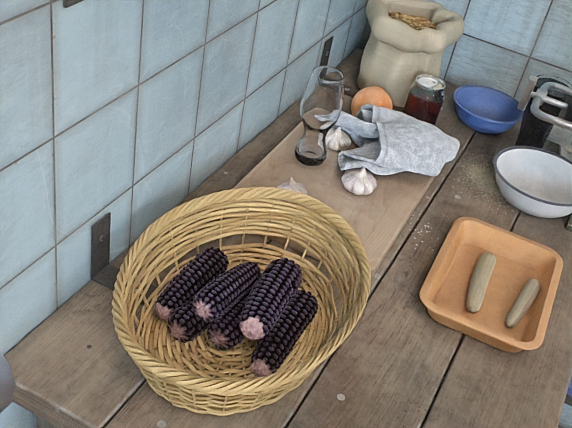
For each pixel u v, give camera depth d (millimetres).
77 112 830
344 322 932
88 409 852
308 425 886
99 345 925
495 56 1590
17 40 698
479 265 1126
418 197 1244
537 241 1242
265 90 1305
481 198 1312
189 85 1043
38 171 810
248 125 1300
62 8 737
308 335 996
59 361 897
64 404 852
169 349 929
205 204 1024
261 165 1239
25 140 768
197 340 948
